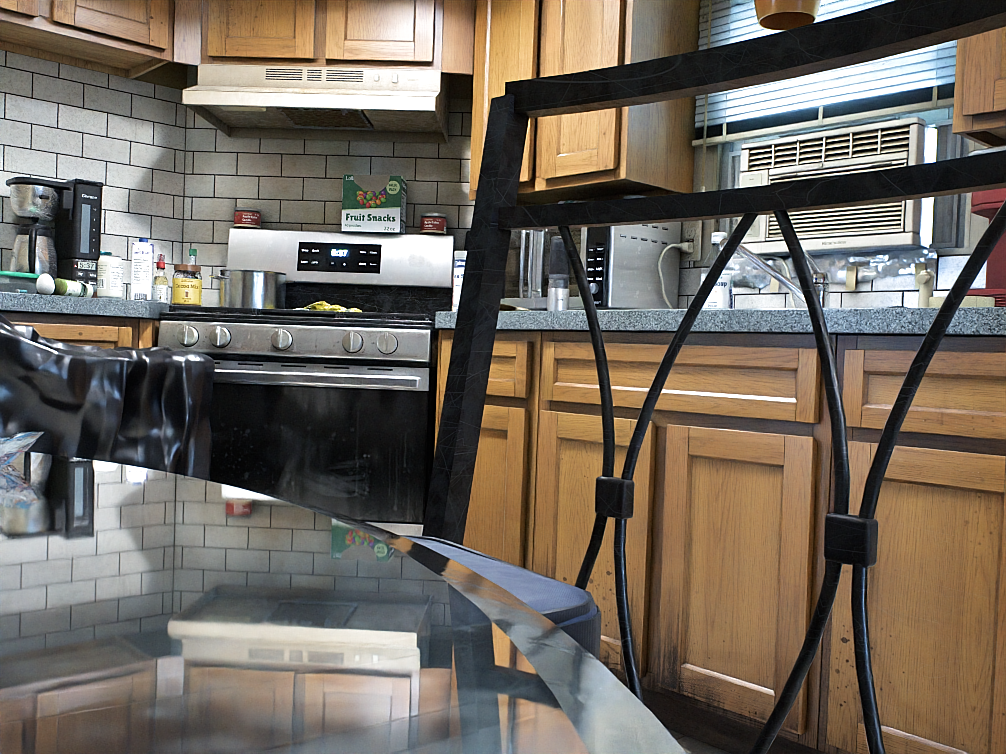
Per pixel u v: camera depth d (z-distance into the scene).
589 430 2.164
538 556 2.280
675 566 1.985
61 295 2.517
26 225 2.811
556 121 2.668
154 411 2.234
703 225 2.694
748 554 1.866
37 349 2.030
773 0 2.139
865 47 0.549
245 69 2.958
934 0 0.516
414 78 2.936
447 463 0.702
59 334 2.445
